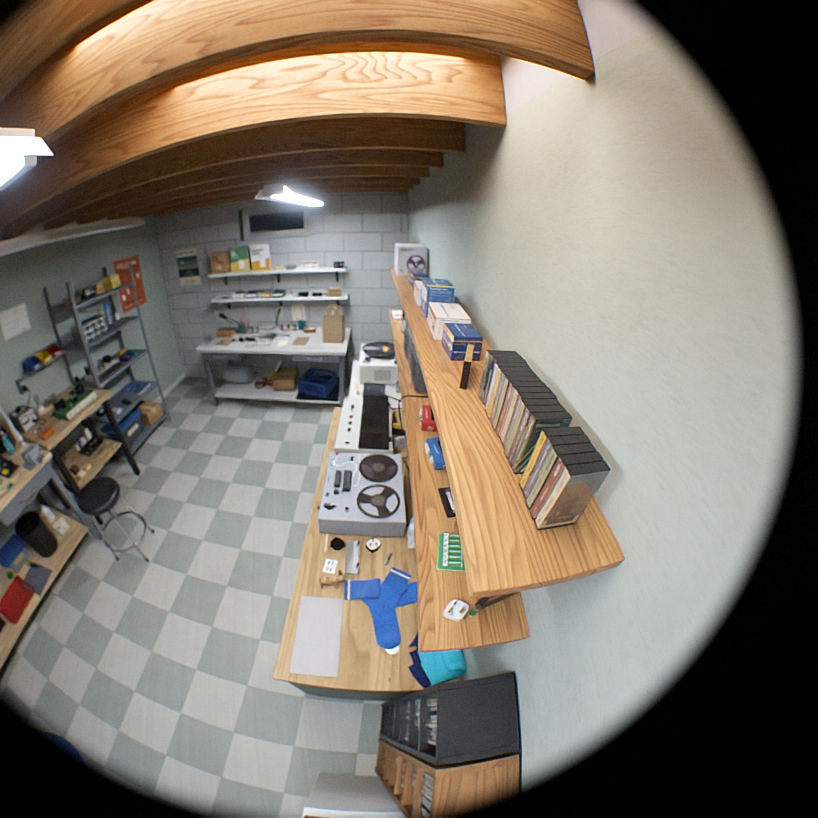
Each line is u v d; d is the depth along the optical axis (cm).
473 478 41.8
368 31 26.2
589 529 28.8
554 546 28.4
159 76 31.2
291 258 326.0
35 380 176.7
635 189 23.5
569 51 20.6
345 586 93.1
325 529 113.5
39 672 60.6
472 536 32.7
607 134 25.1
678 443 19.1
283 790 40.9
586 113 27.7
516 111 50.2
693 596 9.3
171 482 237.1
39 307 177.6
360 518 109.9
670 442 20.5
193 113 65.1
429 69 53.5
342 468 135.6
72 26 20.3
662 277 22.1
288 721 80.0
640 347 27.3
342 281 330.4
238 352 306.1
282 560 176.4
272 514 212.3
